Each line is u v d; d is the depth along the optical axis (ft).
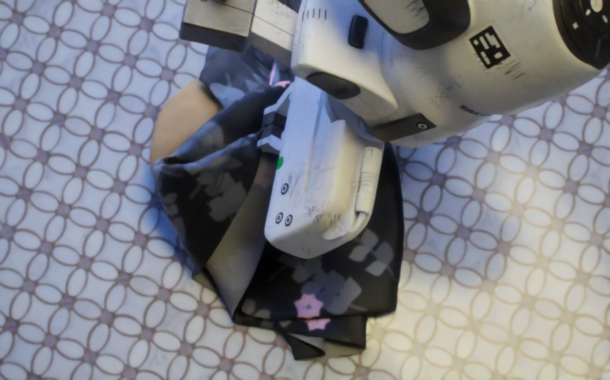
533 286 4.154
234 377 4.102
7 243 4.181
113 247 4.178
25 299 4.147
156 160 4.048
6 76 4.284
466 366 4.108
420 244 4.180
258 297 4.132
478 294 4.150
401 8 3.263
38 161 4.231
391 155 4.161
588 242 4.181
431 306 4.143
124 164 4.229
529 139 4.244
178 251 4.176
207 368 4.107
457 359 4.112
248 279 4.081
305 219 3.655
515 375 4.102
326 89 3.509
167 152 4.102
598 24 3.210
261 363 4.110
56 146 4.240
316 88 3.814
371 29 3.499
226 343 4.121
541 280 4.158
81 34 4.310
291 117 3.855
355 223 3.591
